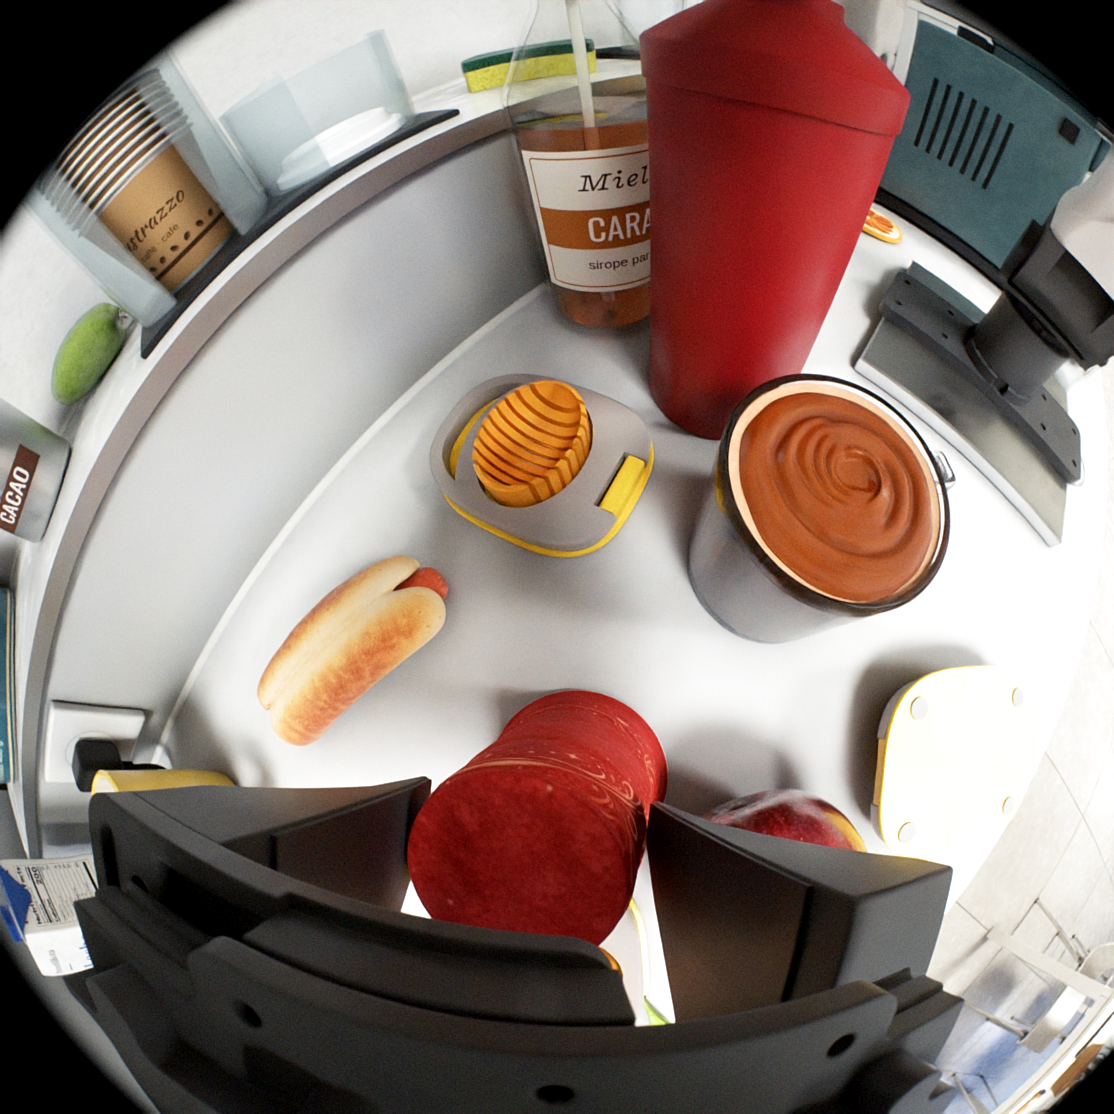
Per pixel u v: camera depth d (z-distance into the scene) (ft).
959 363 0.621
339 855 0.164
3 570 0.300
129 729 0.527
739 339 0.452
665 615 0.635
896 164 0.657
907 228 0.831
